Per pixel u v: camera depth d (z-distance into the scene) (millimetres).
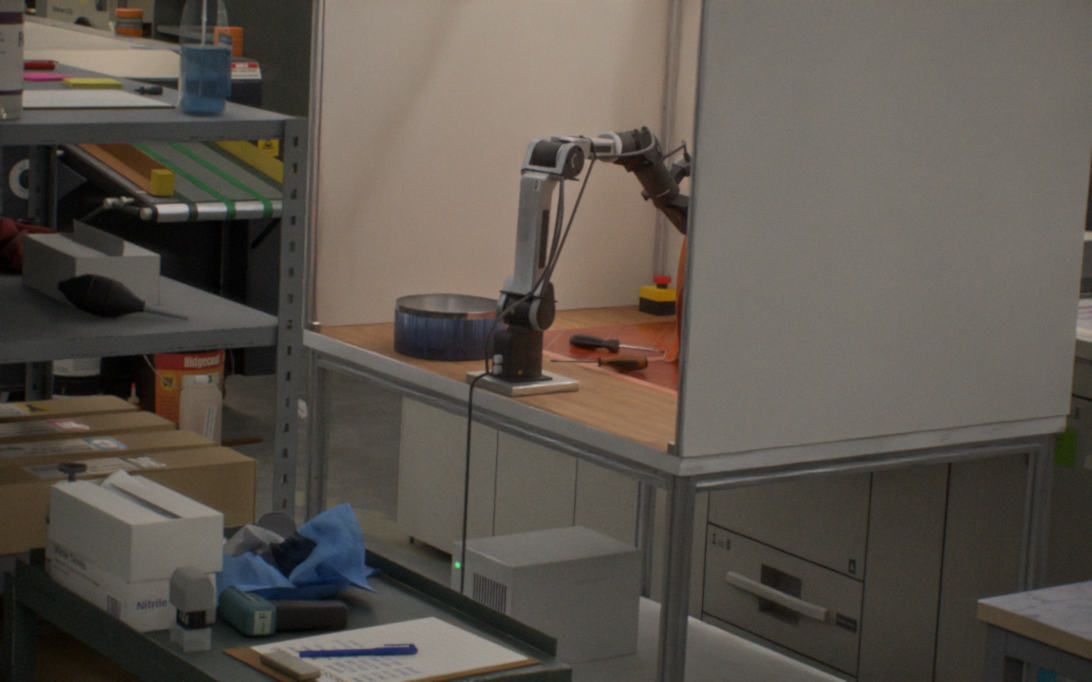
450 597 3604
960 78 4694
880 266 4661
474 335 5212
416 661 3341
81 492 3534
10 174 8250
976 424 4859
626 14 5803
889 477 5581
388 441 8473
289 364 3934
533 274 4943
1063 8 4808
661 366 5254
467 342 5209
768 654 5634
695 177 4408
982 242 4791
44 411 4295
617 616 5550
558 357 5293
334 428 8619
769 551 5924
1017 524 5275
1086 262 5531
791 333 4570
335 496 7740
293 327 3927
